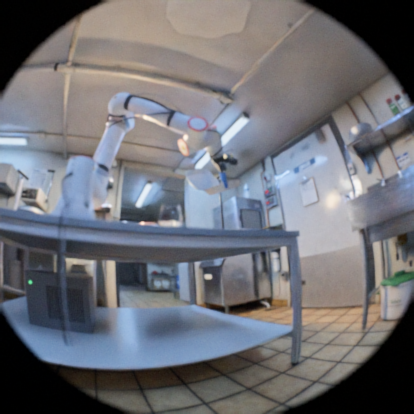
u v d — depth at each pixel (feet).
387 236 2.799
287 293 7.156
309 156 6.890
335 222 5.690
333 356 2.063
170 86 5.191
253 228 8.376
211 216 9.980
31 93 3.987
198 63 4.443
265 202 8.913
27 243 3.423
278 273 7.820
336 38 2.999
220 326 3.303
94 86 4.655
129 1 2.304
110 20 2.699
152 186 11.956
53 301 2.266
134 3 2.393
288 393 1.439
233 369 2.497
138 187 11.958
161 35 3.457
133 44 3.581
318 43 3.360
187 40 3.688
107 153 2.631
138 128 6.916
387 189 2.722
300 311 2.574
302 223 6.967
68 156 7.660
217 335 2.765
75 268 5.046
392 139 3.874
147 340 2.475
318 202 6.414
